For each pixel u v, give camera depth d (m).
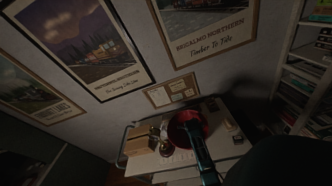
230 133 0.717
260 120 1.278
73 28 0.621
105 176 1.703
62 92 0.906
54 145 1.263
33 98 0.925
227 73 0.858
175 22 0.624
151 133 0.651
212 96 1.006
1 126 0.972
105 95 0.938
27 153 1.058
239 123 1.022
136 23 0.624
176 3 0.571
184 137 0.814
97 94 0.927
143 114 1.124
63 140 1.372
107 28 0.628
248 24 0.645
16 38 0.646
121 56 0.733
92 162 1.592
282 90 0.914
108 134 1.329
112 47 0.694
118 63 0.763
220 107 0.888
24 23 0.597
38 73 0.791
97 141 1.422
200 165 0.426
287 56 0.753
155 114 1.132
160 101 1.005
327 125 0.762
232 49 0.725
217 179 0.386
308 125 0.803
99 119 1.144
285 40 0.704
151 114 1.129
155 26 0.637
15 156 1.374
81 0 0.548
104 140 1.413
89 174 1.503
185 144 0.770
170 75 0.847
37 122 1.108
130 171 0.788
